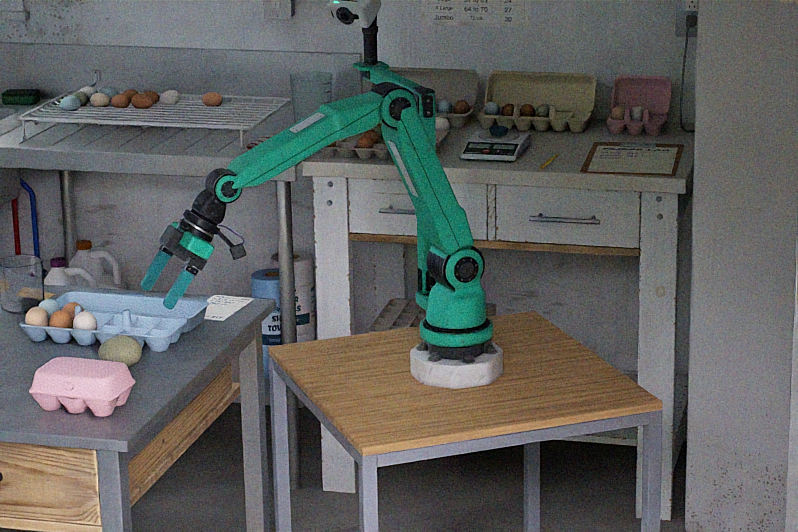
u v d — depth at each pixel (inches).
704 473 185.08
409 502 199.09
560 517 194.97
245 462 152.33
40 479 126.03
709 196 177.31
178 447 138.68
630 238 186.46
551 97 206.84
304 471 207.26
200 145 198.61
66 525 126.54
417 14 209.10
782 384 180.67
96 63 219.13
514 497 199.87
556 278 213.72
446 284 142.70
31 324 139.97
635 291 211.91
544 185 186.12
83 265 216.92
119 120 210.40
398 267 216.03
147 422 125.30
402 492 201.54
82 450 124.63
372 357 150.14
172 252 133.63
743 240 177.70
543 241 188.71
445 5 207.89
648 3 202.64
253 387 150.29
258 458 151.94
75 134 204.30
